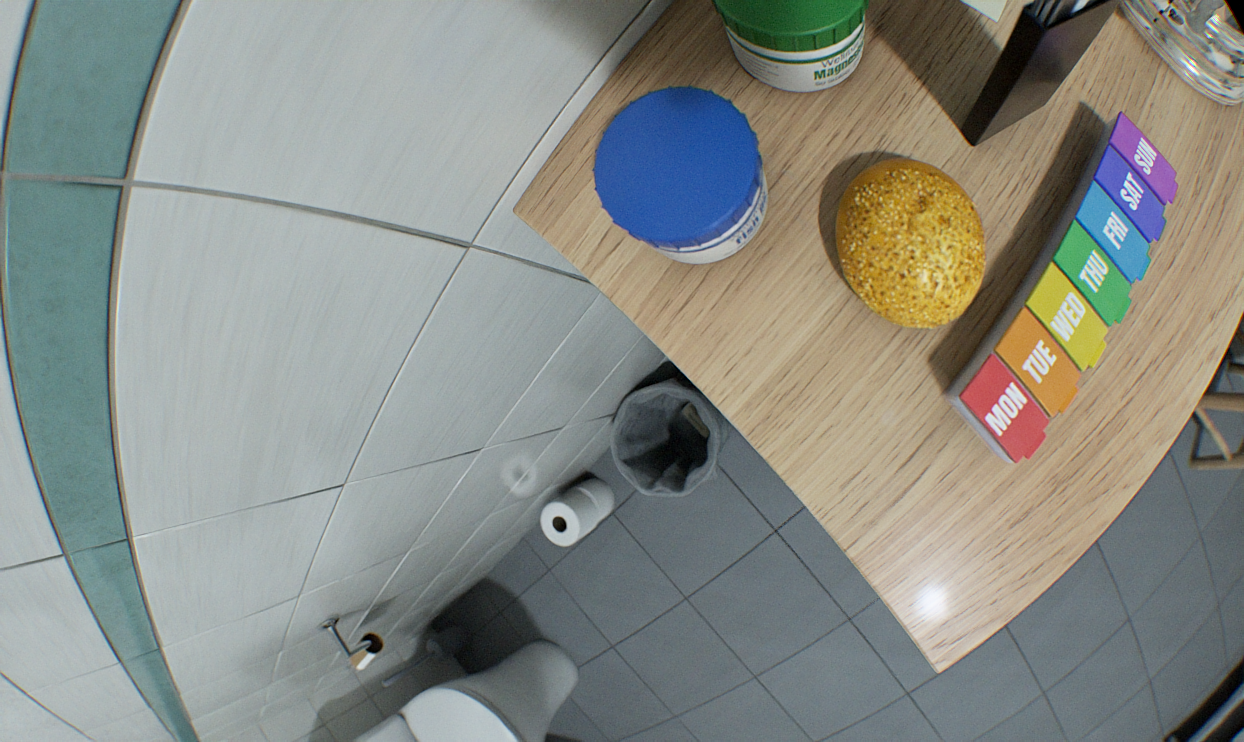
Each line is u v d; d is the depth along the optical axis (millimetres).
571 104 226
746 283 201
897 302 144
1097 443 110
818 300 184
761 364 202
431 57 151
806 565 906
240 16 86
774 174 185
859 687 837
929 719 728
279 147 139
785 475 201
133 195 103
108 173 89
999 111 96
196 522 259
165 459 200
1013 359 119
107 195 94
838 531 189
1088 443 113
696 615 1062
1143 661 358
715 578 1028
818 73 148
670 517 1075
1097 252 88
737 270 202
